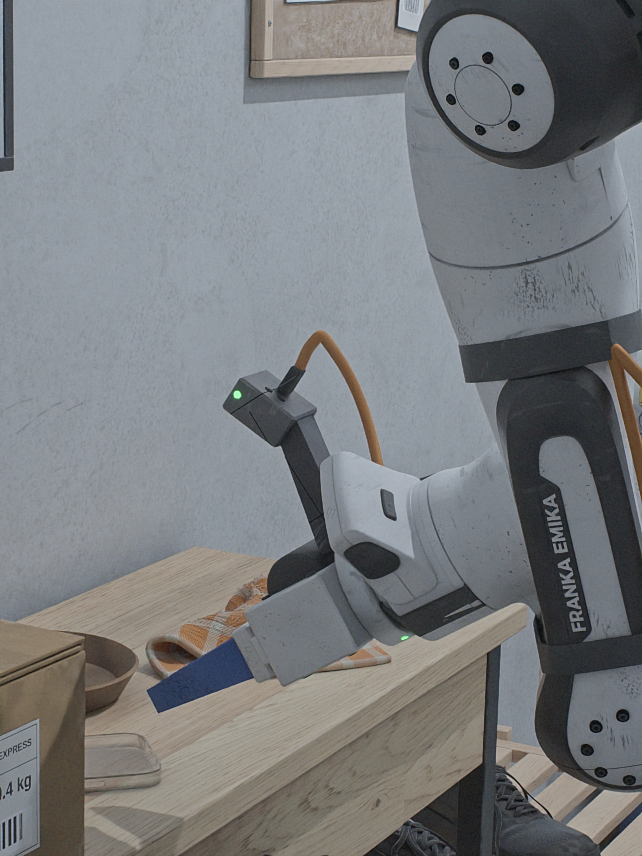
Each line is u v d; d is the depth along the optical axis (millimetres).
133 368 1821
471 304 1094
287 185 2028
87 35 1700
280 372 2060
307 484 1240
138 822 1281
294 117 2024
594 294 1080
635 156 2904
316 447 1245
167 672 1546
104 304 1768
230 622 1590
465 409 2480
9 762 1127
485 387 1100
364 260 2195
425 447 2390
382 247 2230
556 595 1107
